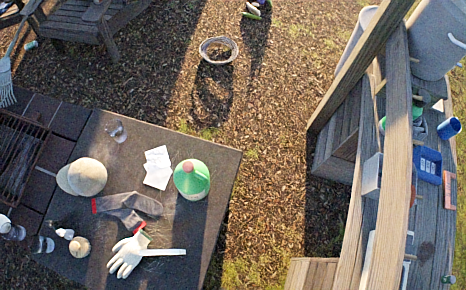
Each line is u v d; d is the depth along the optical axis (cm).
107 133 131.8
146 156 128.7
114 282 107.0
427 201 102.1
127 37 218.1
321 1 250.0
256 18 230.8
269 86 207.1
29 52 209.2
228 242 164.8
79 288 146.9
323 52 224.0
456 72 233.1
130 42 216.1
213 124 192.7
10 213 113.3
